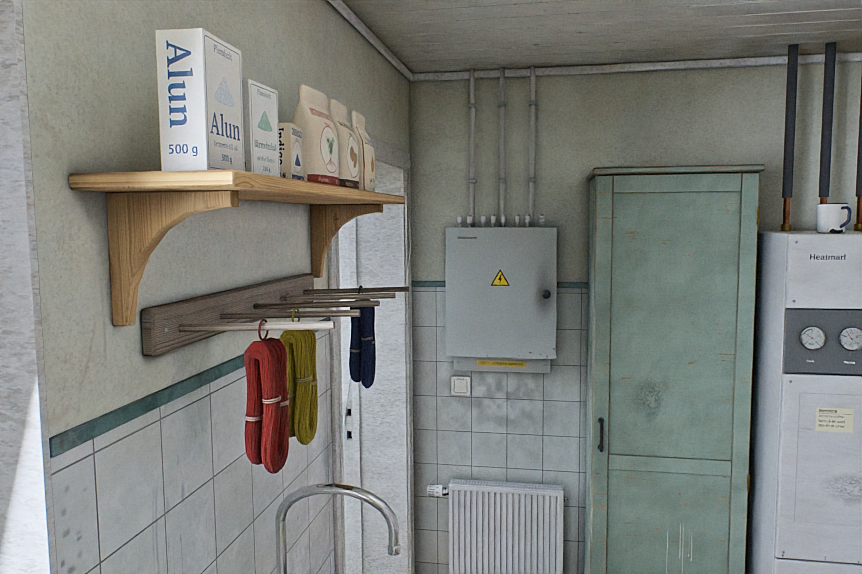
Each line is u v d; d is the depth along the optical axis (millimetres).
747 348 2213
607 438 2323
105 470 889
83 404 846
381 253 2695
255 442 990
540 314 2608
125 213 881
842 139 2474
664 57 2488
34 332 766
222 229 1199
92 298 861
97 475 874
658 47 2342
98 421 867
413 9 1899
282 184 914
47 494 787
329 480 1793
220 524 1201
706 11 1939
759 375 2286
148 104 976
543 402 2765
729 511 2279
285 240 1482
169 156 814
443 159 2745
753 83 2510
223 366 1197
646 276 2256
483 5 1869
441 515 2890
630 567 2358
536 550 2736
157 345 966
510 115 2681
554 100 2645
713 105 2542
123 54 919
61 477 809
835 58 2294
